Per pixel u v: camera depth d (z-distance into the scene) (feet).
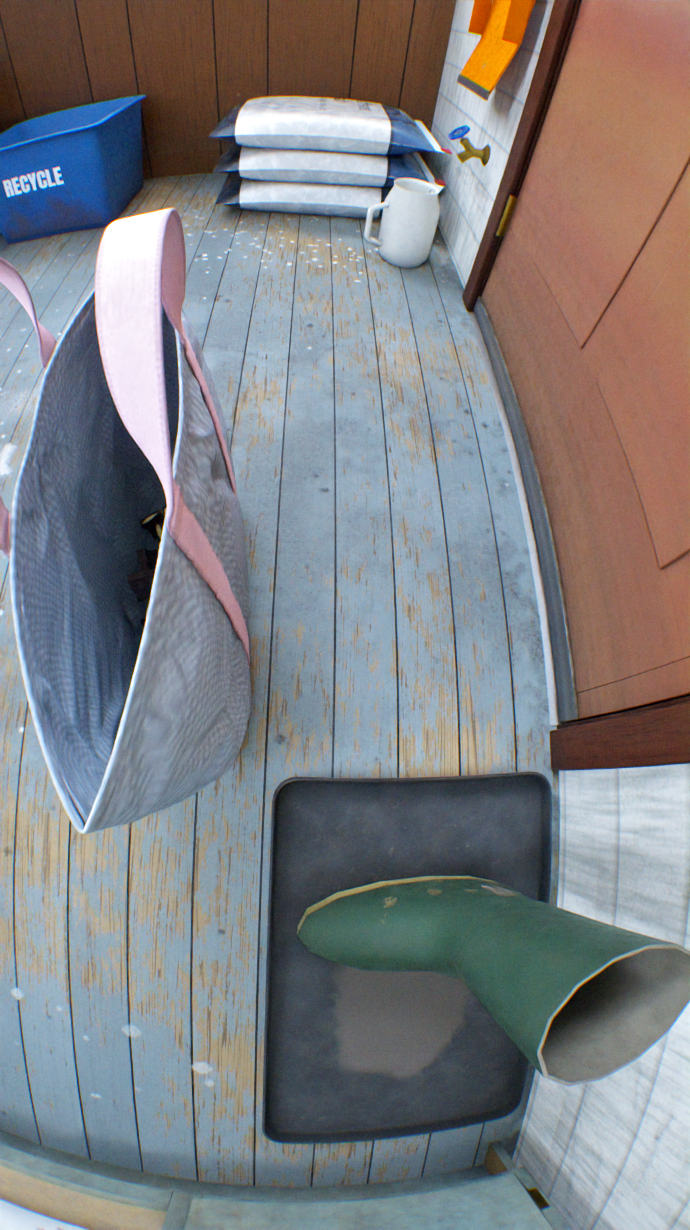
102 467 1.515
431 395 2.487
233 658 1.414
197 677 0.897
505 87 1.600
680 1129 0.417
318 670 1.916
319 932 1.370
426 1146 1.098
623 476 1.451
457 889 1.386
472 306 2.788
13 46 1.788
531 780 1.750
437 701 1.882
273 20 2.046
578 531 1.778
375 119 2.405
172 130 3.180
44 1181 0.670
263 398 2.426
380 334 2.668
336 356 2.570
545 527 2.034
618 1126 0.639
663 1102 0.550
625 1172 0.453
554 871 1.619
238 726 1.381
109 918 1.515
